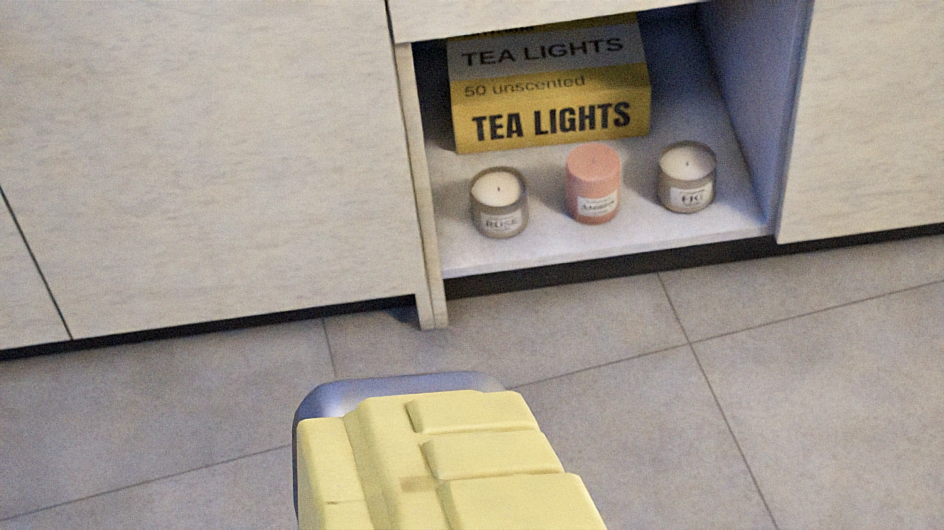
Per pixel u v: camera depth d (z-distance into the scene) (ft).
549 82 6.116
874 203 5.750
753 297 6.137
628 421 5.779
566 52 6.230
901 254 6.223
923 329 5.958
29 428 6.008
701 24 6.644
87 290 5.643
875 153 5.528
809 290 6.137
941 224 6.223
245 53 4.818
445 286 6.185
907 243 6.260
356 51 4.861
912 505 5.438
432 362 6.052
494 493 0.356
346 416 0.404
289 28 4.756
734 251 6.213
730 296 6.151
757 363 5.913
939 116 5.412
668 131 6.282
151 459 5.854
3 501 5.786
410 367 6.045
